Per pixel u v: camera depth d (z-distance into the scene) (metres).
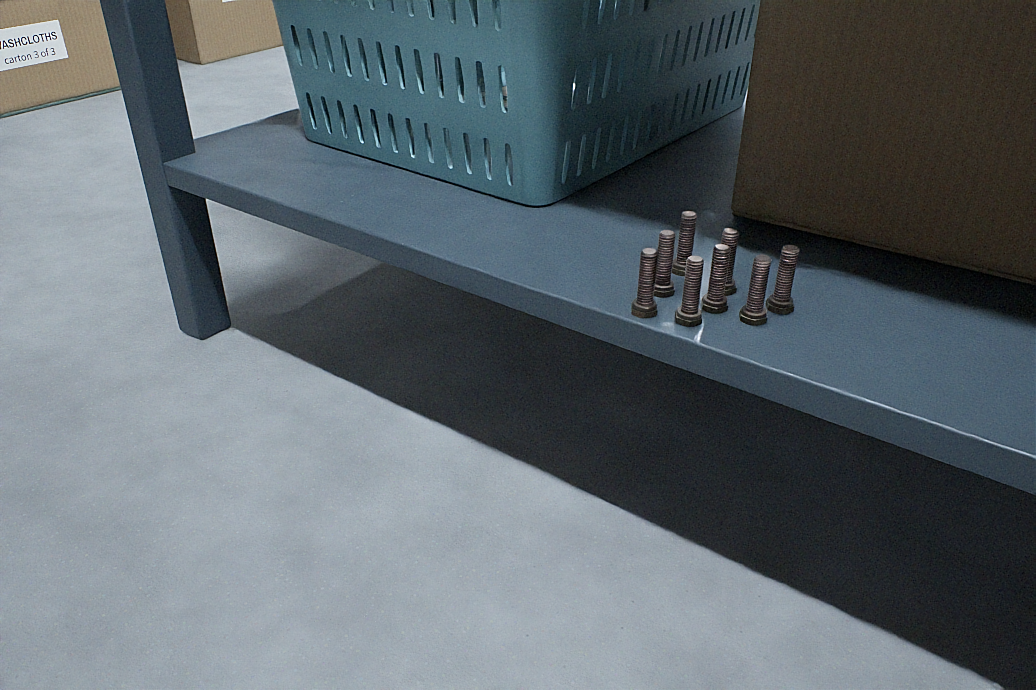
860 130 0.518
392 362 0.744
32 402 0.692
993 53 0.461
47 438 0.652
